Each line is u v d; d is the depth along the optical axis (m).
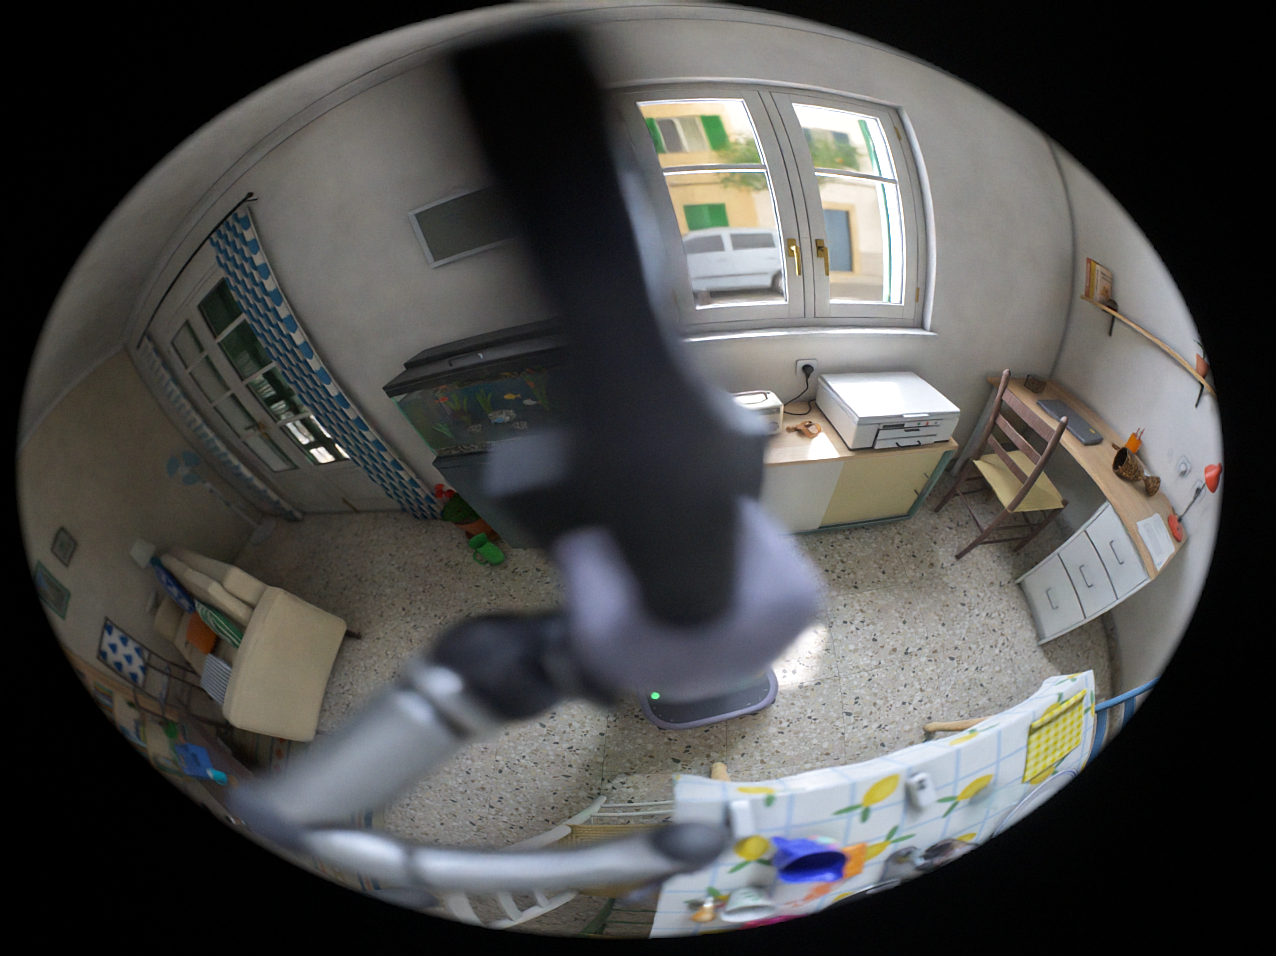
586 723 0.954
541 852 0.078
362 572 1.742
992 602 0.882
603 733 0.912
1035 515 1.085
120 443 0.926
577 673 0.187
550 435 0.086
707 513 0.094
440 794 0.648
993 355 0.963
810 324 1.095
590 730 0.927
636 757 0.810
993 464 0.987
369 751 0.112
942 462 1.019
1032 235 0.421
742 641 0.180
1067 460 0.912
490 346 0.991
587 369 0.062
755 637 0.181
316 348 1.161
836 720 0.765
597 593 0.219
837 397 1.043
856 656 0.953
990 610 0.860
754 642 0.180
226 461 1.716
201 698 0.755
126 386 0.914
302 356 1.083
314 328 1.079
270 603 0.926
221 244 0.537
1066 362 0.777
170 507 1.452
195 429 1.438
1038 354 0.869
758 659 0.179
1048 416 0.748
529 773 0.773
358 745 0.113
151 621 0.854
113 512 0.805
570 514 0.304
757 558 0.217
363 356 1.215
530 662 0.209
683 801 0.288
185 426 1.559
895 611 1.045
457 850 0.062
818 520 1.323
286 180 0.462
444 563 1.717
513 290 0.051
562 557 0.253
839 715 0.778
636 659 0.182
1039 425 0.614
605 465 0.083
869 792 0.206
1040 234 0.388
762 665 0.182
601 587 0.223
